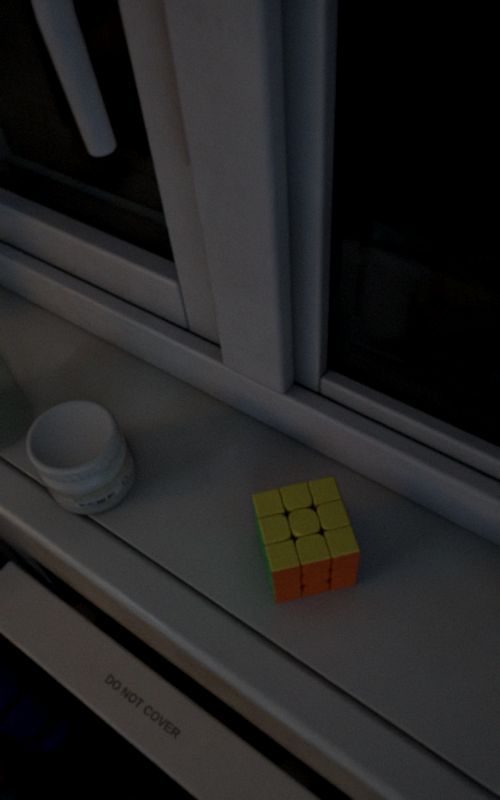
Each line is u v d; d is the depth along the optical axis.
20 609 0.867
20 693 1.134
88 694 0.795
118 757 1.363
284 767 0.773
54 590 1.088
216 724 0.762
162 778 1.332
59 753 1.344
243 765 0.734
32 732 1.226
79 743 1.385
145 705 0.782
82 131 0.337
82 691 0.798
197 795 0.721
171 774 0.736
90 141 0.341
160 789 1.321
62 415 0.470
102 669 0.811
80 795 1.326
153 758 0.747
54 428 0.464
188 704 0.778
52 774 1.354
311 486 0.424
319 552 0.396
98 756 1.367
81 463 0.443
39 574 1.061
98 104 0.327
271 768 0.730
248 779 0.726
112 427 0.459
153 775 1.337
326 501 0.417
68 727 1.360
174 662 0.816
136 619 0.743
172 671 0.903
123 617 0.802
